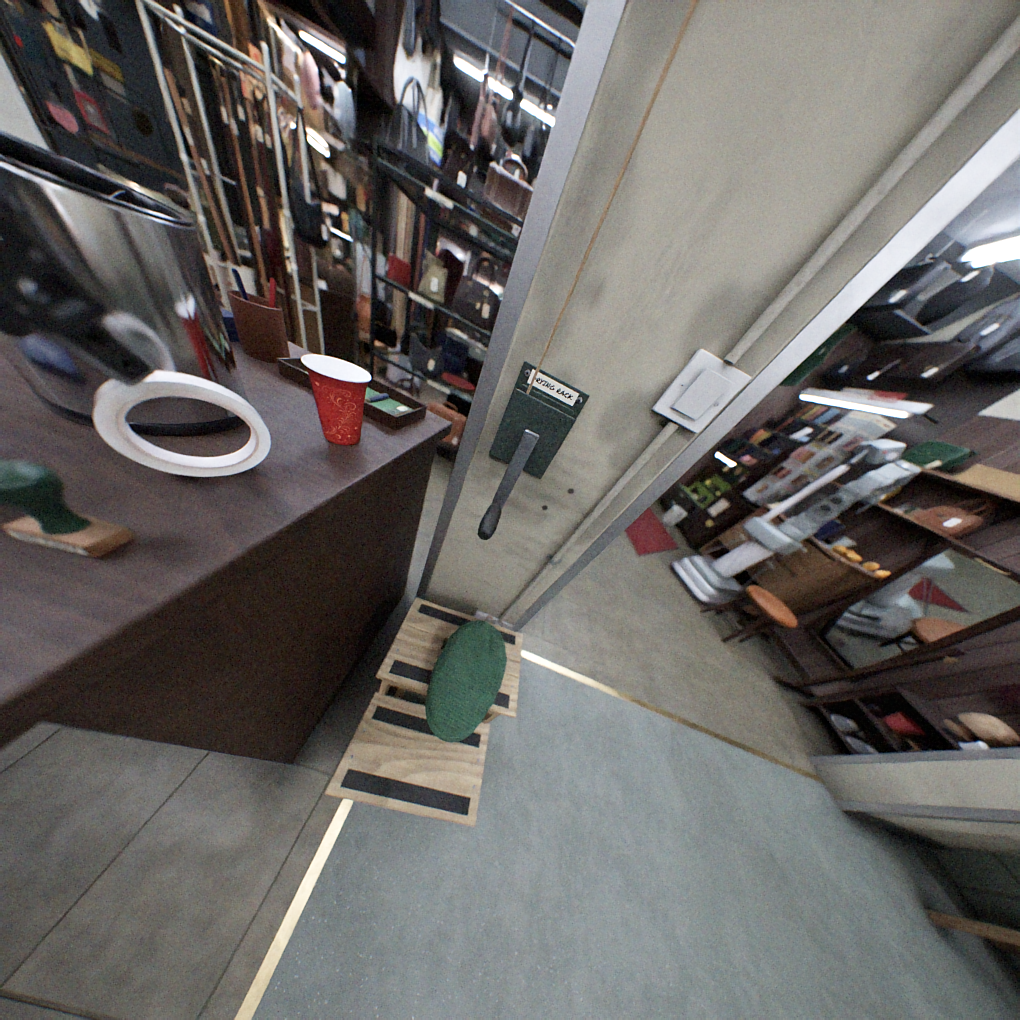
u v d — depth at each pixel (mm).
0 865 457
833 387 2638
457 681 567
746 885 866
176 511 214
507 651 710
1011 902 1070
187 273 222
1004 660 1291
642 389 351
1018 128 193
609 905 710
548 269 298
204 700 269
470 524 588
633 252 276
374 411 453
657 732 1143
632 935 687
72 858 485
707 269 271
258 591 273
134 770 576
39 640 138
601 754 985
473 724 537
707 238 259
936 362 1828
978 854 1161
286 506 260
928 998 839
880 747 1505
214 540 209
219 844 552
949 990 877
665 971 665
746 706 1481
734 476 3212
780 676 1755
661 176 242
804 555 1917
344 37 2202
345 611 546
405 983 523
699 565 2168
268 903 527
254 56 2126
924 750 1379
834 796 1264
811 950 810
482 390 397
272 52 2067
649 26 201
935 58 185
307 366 290
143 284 202
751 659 1844
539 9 1572
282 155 1294
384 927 557
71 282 109
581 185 256
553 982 590
